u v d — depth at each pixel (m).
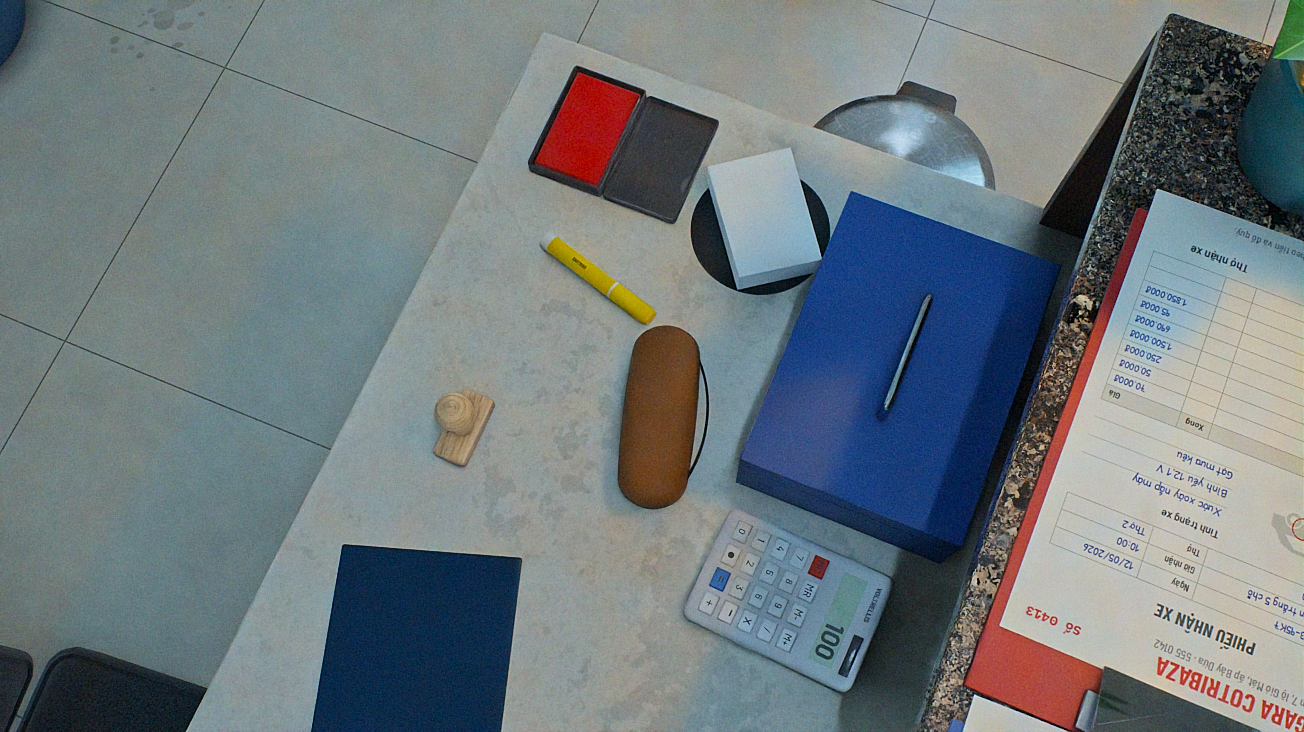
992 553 0.754
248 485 1.869
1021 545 0.751
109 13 2.114
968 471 1.001
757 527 1.065
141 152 2.036
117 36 2.100
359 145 2.031
